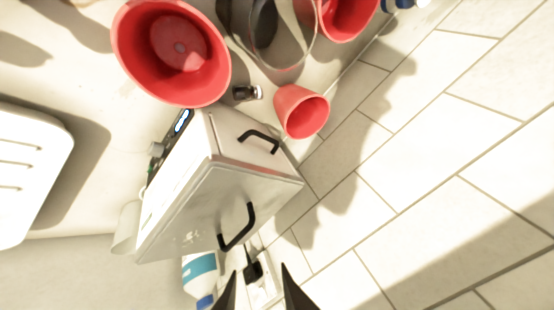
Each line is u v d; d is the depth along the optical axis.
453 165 0.236
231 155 0.182
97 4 0.180
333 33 0.256
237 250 0.458
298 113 0.394
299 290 0.122
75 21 0.181
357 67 0.389
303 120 0.381
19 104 0.201
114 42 0.141
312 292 0.304
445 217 0.226
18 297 0.272
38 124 0.189
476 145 0.227
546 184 0.184
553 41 0.212
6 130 0.209
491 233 0.198
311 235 0.337
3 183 0.242
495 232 0.196
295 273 0.335
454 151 0.240
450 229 0.219
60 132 0.202
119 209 0.369
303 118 0.383
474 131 0.233
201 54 0.246
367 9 0.239
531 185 0.190
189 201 0.167
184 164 0.190
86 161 0.276
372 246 0.267
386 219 0.267
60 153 0.216
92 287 0.328
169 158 0.236
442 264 0.215
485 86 0.239
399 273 0.238
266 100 0.359
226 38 0.253
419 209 0.245
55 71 0.197
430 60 0.295
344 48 0.364
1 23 0.162
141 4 0.135
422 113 0.279
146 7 0.147
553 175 0.183
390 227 0.260
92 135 0.256
